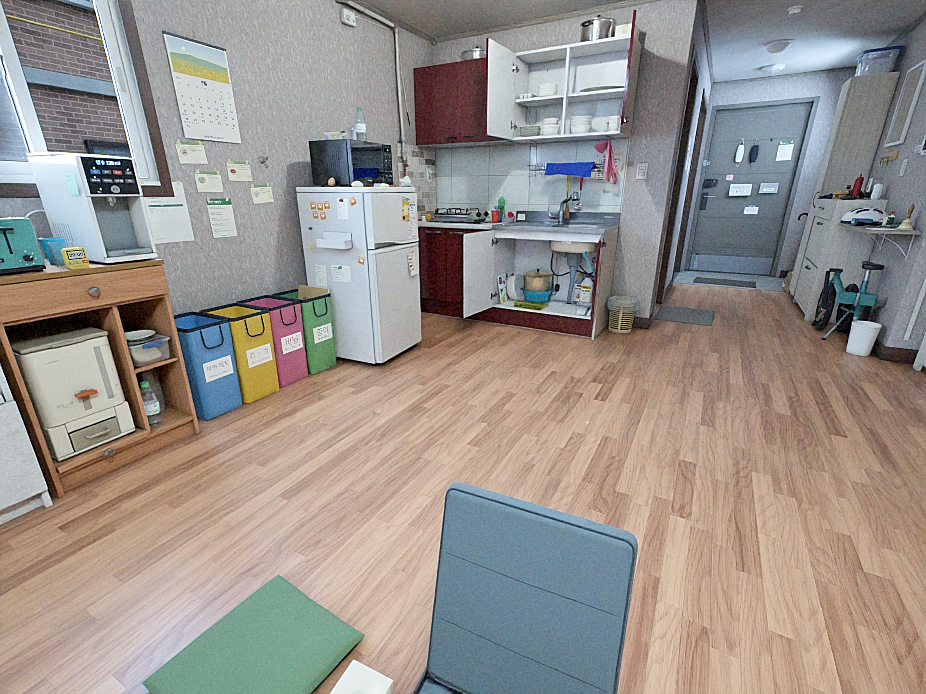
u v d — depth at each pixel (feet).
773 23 12.189
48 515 5.457
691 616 4.139
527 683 2.980
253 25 8.394
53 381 5.585
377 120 11.629
